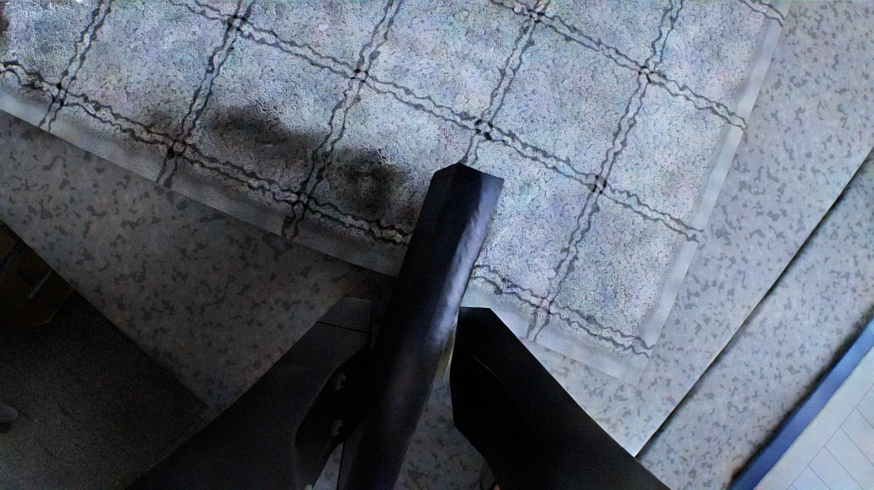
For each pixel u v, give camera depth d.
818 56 0.212
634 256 0.200
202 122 0.186
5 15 0.178
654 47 0.200
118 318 0.188
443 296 0.124
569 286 0.198
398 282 0.177
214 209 0.190
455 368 0.142
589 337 0.199
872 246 0.215
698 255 0.207
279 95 0.188
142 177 0.188
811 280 0.212
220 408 0.191
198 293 0.190
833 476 0.210
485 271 0.195
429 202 0.165
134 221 0.188
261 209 0.188
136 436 1.058
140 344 0.189
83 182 0.186
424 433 0.198
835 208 0.213
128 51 0.183
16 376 1.033
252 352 0.192
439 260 0.124
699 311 0.208
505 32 0.195
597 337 0.199
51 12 0.180
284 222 0.189
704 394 0.208
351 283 0.195
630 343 0.201
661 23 0.201
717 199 0.208
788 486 0.208
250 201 0.187
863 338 0.212
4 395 1.031
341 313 0.136
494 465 0.124
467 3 0.194
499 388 0.120
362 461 0.128
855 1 0.213
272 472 0.089
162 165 0.184
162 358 0.189
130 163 0.183
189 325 0.190
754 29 0.204
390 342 0.139
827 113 0.212
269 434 0.096
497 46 0.195
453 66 0.193
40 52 0.180
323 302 0.194
